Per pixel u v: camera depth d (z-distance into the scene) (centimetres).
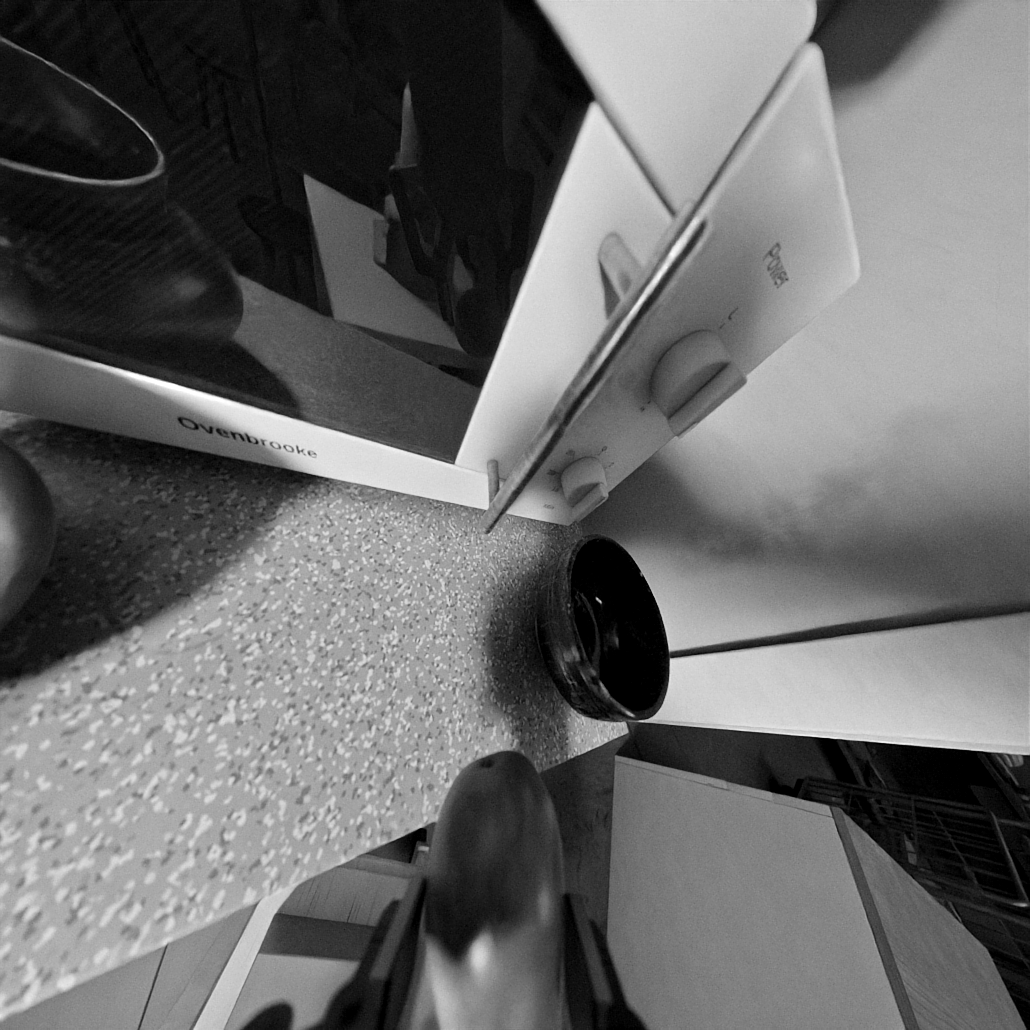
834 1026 49.9
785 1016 54.4
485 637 20.6
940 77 23.2
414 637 17.9
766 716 26.6
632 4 6.3
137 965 47.1
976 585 18.7
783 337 14.2
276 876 11.1
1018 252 19.0
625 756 120.1
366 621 16.8
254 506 16.2
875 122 26.4
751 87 7.5
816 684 23.9
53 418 12.1
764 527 29.8
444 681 17.7
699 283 11.5
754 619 29.5
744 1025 57.7
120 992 45.4
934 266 22.1
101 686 10.8
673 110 7.6
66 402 11.6
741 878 68.6
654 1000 70.6
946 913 67.2
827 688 23.3
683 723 34.3
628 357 13.9
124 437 14.4
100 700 10.6
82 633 11.1
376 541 19.3
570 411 10.5
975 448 19.4
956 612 19.2
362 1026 5.8
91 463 13.3
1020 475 17.9
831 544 25.1
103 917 9.0
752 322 13.3
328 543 17.5
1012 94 20.1
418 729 15.8
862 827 123.4
